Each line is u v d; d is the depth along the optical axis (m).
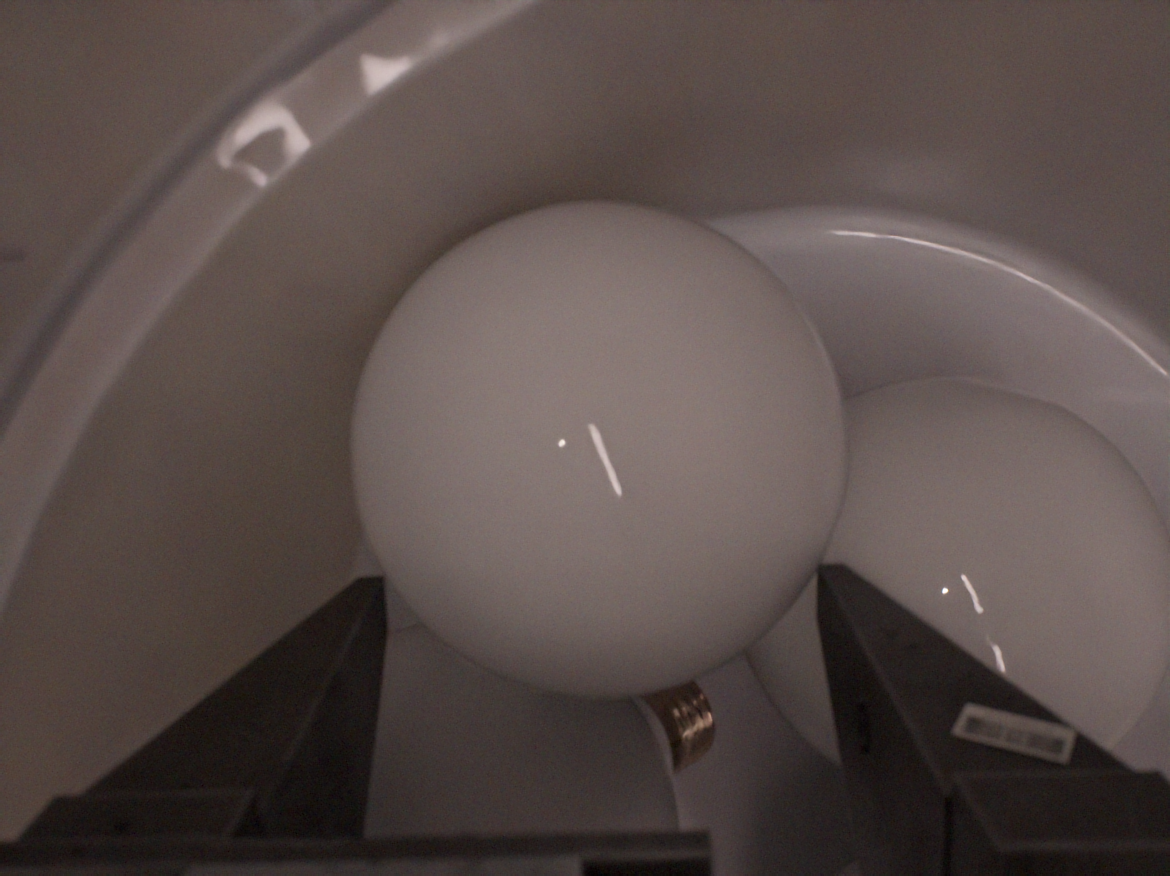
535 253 0.165
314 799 0.146
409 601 0.177
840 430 0.177
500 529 0.155
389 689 0.197
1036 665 0.185
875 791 0.156
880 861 0.154
